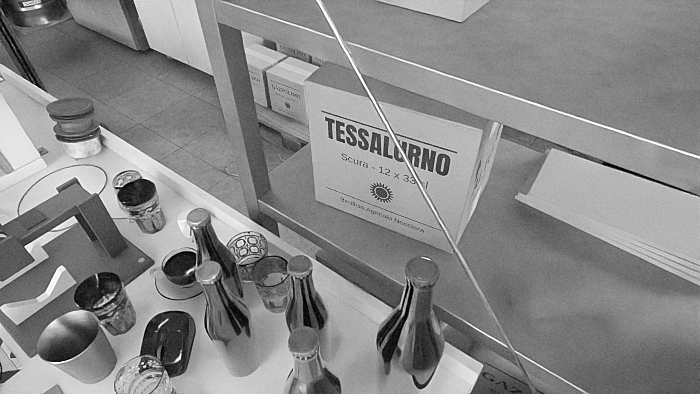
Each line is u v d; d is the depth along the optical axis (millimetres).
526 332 608
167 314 686
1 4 3848
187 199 917
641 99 372
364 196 723
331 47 475
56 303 727
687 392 548
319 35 475
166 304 738
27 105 1182
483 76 402
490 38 458
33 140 1070
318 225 754
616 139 346
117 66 3191
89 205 711
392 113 587
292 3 532
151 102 2841
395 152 628
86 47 3416
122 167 993
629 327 612
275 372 653
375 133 624
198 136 2572
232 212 834
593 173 788
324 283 742
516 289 658
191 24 2690
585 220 719
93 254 800
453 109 569
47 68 3181
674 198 741
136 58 3276
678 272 669
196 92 2922
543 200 742
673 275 673
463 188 609
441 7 489
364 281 879
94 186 949
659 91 381
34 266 782
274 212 789
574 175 785
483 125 543
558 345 594
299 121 2416
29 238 664
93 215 725
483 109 404
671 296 646
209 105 2808
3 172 939
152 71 3132
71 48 3406
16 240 636
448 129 560
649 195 747
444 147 580
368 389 633
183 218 829
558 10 508
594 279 669
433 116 558
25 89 1197
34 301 713
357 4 527
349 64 473
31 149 950
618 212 719
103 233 755
